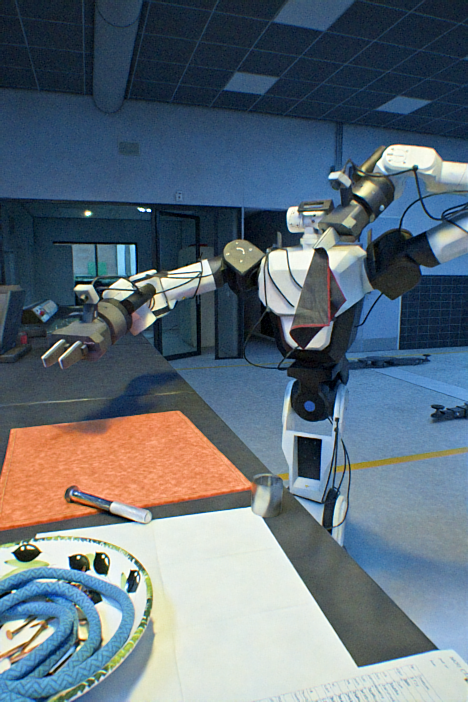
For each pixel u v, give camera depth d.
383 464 3.290
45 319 3.516
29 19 4.383
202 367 6.878
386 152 0.982
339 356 1.230
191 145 6.867
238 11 4.309
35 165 6.275
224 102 6.652
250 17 4.409
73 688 0.311
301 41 4.879
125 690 0.361
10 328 1.907
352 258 1.133
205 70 5.594
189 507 0.665
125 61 4.979
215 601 0.467
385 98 6.452
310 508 1.324
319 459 1.342
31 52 5.056
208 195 7.052
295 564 0.530
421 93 6.246
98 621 0.397
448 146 8.216
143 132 6.636
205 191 7.030
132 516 0.619
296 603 0.464
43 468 0.788
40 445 0.897
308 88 6.138
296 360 1.321
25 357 1.921
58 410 1.151
